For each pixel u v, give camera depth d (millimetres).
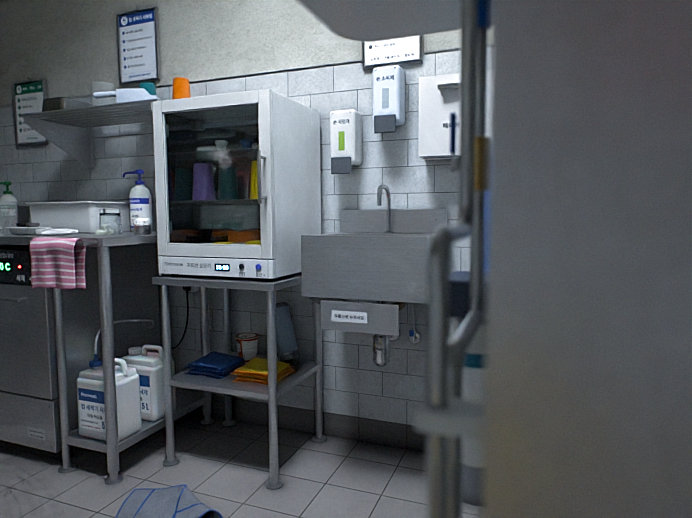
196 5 2111
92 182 2402
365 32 782
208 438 2022
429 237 1497
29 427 1819
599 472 269
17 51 2520
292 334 1953
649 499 261
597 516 271
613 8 250
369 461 1825
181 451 1911
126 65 2260
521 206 273
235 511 1521
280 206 1632
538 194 269
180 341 2244
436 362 401
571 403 272
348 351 1977
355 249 1545
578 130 260
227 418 2156
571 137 261
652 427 258
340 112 1813
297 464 1806
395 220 1848
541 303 273
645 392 258
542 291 273
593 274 263
